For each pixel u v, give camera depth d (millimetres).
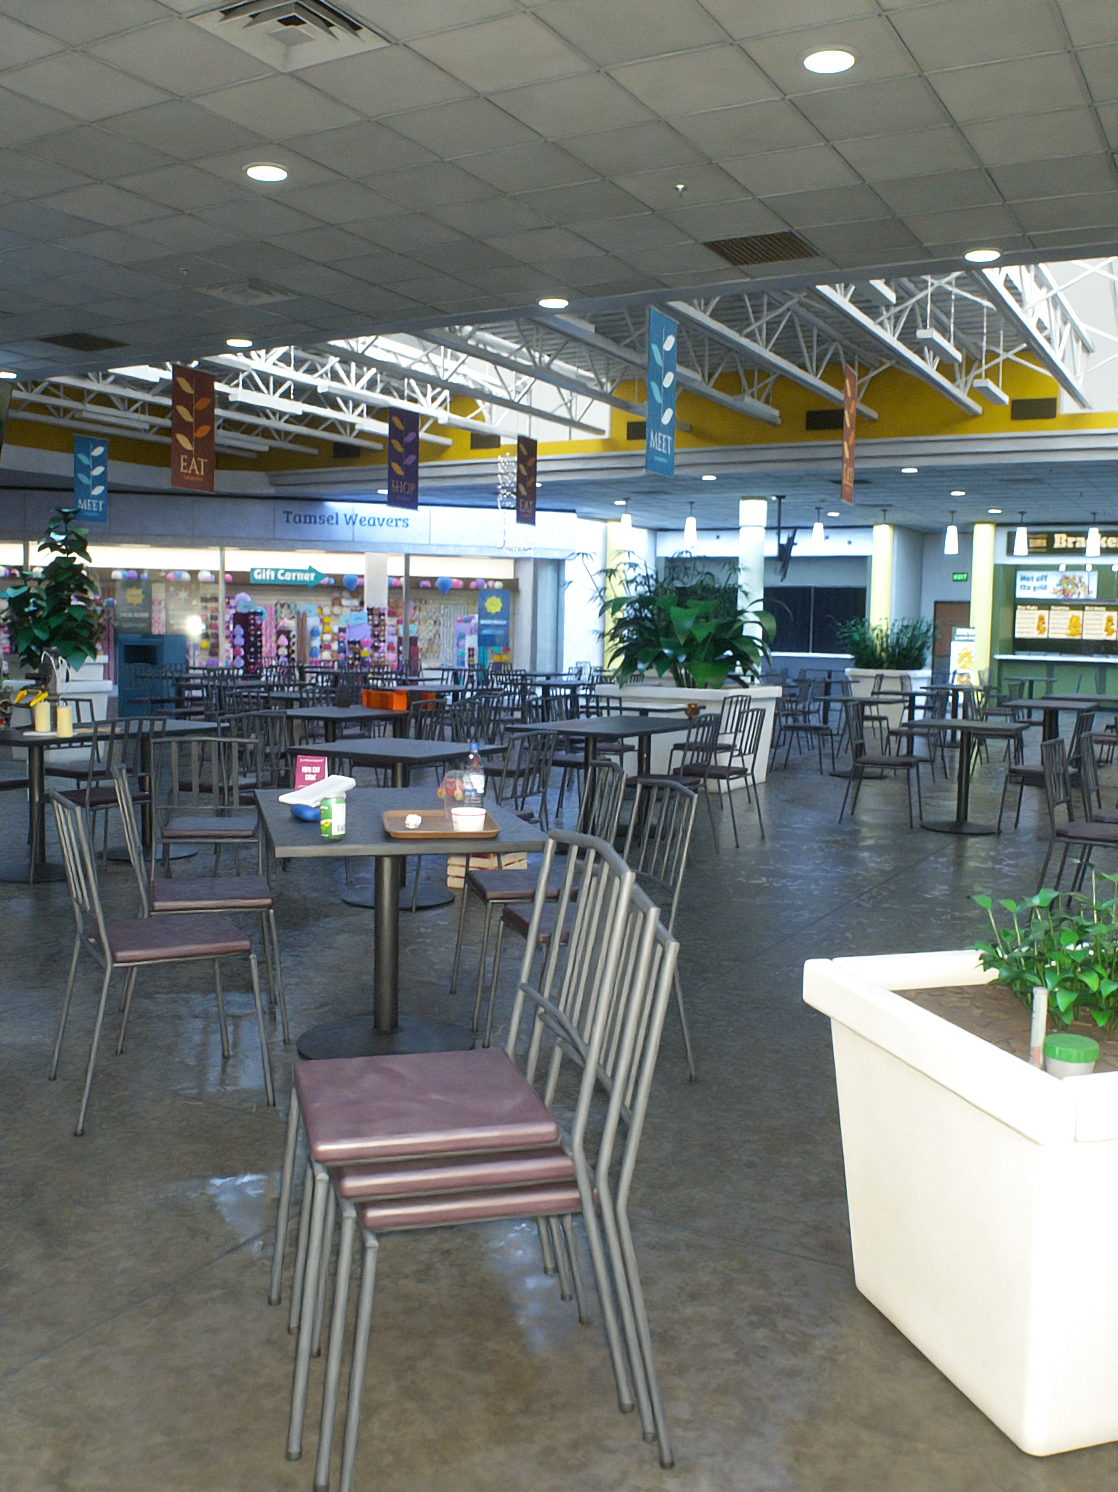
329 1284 2568
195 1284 2549
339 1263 1837
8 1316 2397
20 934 5403
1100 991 2334
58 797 3351
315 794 4129
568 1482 1967
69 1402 2131
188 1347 2318
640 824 8599
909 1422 2134
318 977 4866
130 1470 1960
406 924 5781
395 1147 1887
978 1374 2160
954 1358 2233
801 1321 2462
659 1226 2862
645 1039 4206
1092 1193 1949
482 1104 2023
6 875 6546
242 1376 2232
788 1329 2432
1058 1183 1928
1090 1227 1962
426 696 9242
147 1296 2495
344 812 3458
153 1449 2015
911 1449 2059
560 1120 3485
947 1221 2214
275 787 7233
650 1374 1988
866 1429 2114
